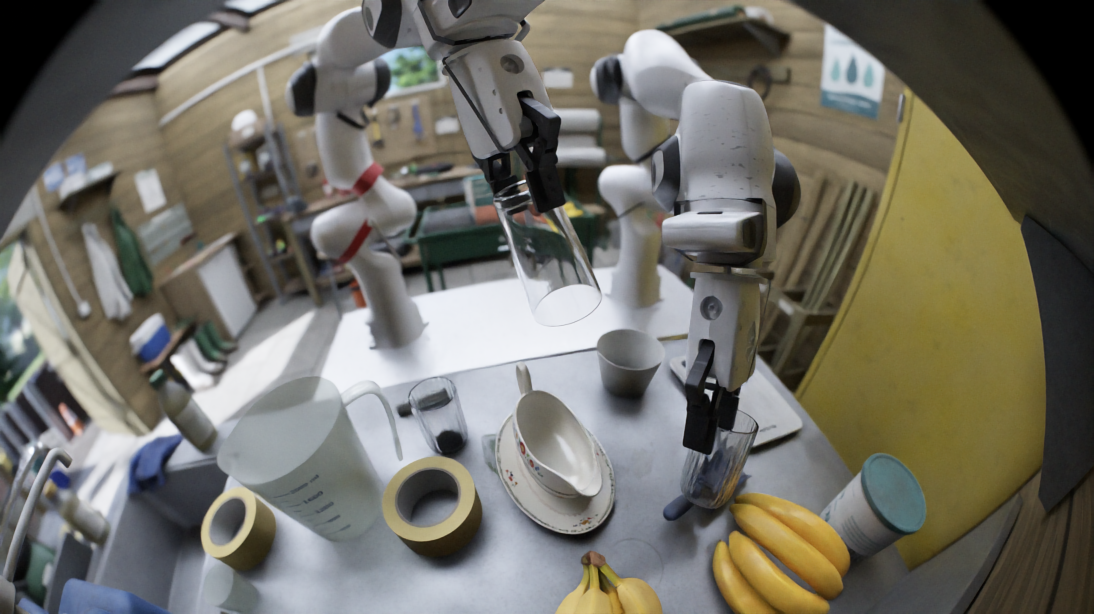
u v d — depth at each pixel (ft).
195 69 3.411
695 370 0.887
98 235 3.213
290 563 1.207
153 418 5.855
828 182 3.605
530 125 0.788
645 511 1.367
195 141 5.191
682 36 4.258
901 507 0.834
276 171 6.569
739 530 1.266
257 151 6.069
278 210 7.459
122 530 1.243
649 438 1.628
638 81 1.103
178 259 6.672
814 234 4.156
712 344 0.895
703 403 0.910
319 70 1.112
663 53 0.969
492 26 0.571
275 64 4.715
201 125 4.931
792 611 0.846
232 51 3.681
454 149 8.463
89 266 3.162
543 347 2.744
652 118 1.781
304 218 7.142
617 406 1.780
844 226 3.531
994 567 0.335
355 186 1.916
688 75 0.973
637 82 1.111
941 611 0.364
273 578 1.150
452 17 0.493
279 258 8.460
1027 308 0.399
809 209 4.090
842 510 1.058
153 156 4.308
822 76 2.584
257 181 7.166
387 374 2.610
